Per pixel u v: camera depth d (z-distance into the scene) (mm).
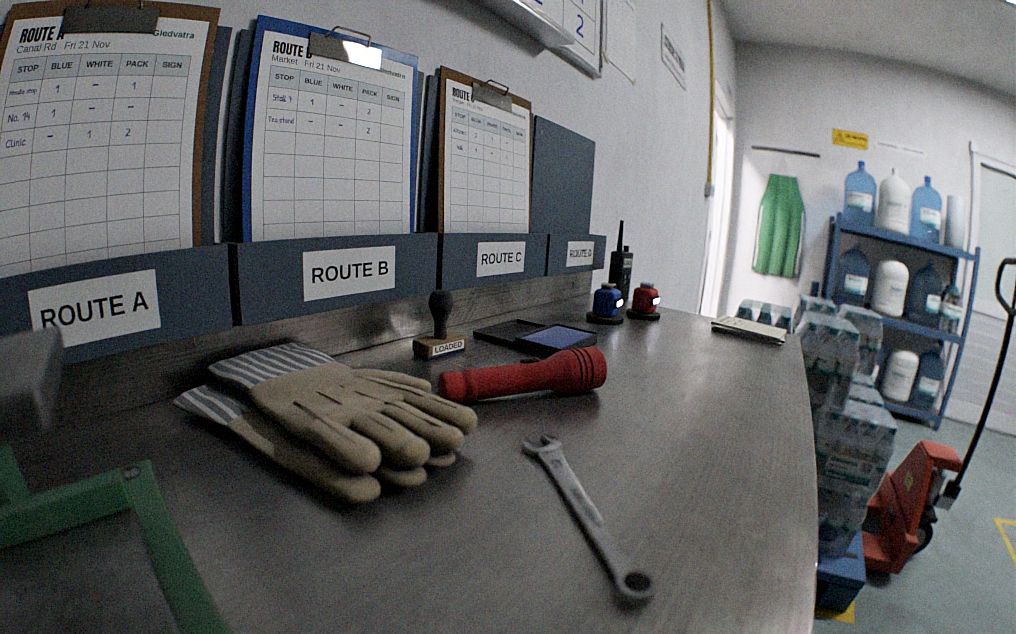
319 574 173
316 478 231
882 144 2148
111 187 233
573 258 833
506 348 553
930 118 1794
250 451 267
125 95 219
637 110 1101
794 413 381
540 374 395
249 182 344
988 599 545
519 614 164
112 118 216
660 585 180
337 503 230
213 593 142
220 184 335
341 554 190
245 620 134
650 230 1361
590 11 764
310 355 381
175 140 272
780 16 2032
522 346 546
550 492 261
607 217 1052
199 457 246
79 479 179
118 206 243
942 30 1144
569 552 207
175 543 153
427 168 543
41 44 130
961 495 1173
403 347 530
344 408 283
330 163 412
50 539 100
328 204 421
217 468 239
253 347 391
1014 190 1380
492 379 379
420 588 175
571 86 793
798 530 207
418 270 514
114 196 237
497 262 637
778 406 399
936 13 1039
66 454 197
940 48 1333
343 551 192
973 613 539
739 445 320
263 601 148
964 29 969
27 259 178
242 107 324
